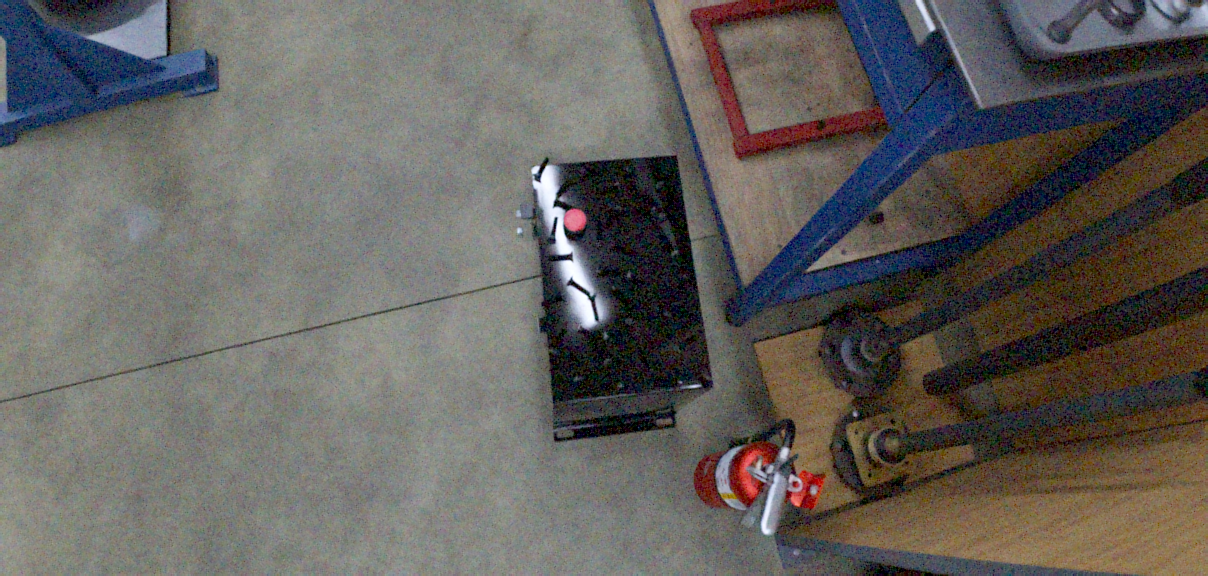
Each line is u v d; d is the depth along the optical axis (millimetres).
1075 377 1162
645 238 1079
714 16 1403
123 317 1301
